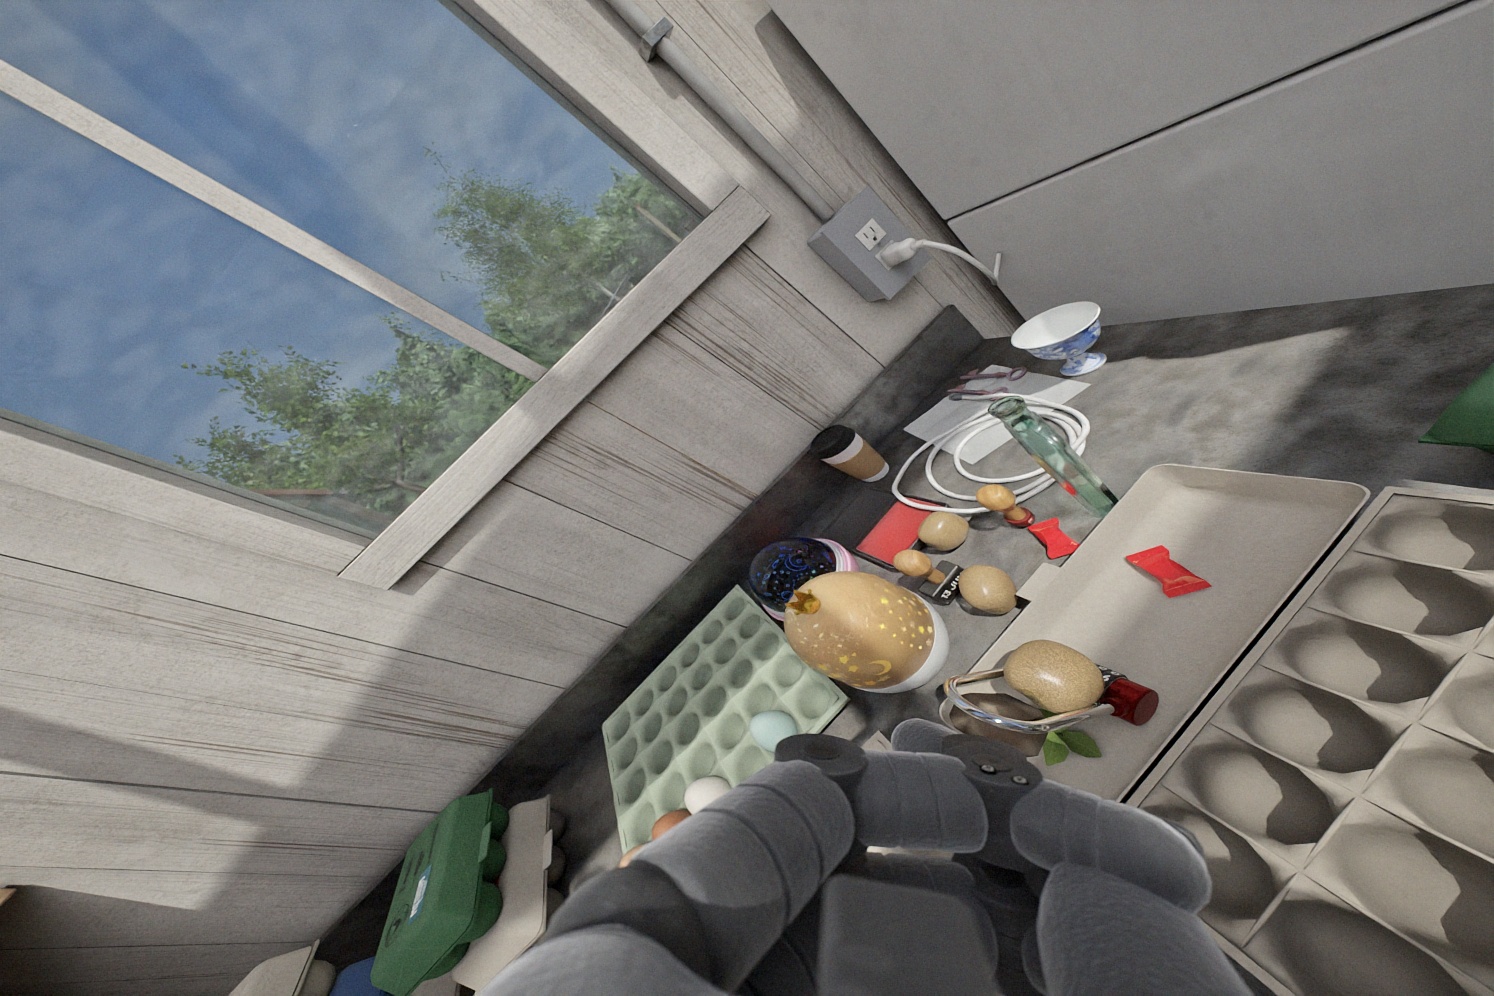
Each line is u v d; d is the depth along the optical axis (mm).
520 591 563
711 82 452
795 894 79
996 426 532
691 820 87
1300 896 187
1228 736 231
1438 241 353
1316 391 336
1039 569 351
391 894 611
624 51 436
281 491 2702
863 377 643
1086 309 465
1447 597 229
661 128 453
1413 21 267
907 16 395
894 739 165
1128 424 421
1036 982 92
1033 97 403
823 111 517
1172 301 524
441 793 611
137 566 426
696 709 507
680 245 492
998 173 487
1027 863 99
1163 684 280
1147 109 369
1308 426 325
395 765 576
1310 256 408
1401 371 310
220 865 536
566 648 609
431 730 577
